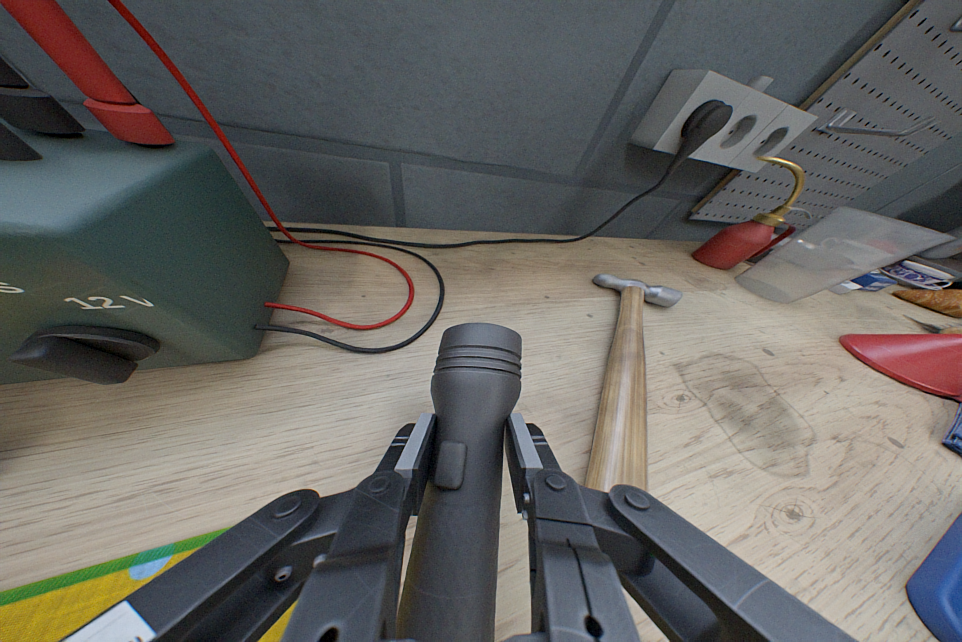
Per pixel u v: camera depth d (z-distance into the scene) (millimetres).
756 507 148
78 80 98
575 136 293
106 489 105
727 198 427
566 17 205
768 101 269
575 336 235
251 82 194
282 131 225
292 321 188
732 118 276
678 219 478
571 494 60
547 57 224
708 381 223
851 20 257
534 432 94
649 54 241
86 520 98
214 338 125
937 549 146
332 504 60
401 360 180
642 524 52
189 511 104
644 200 411
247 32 174
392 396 158
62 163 94
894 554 143
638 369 187
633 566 55
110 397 130
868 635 115
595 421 172
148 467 112
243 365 155
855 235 759
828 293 459
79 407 124
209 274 123
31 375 116
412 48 200
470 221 363
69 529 95
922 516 164
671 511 56
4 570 86
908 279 594
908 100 338
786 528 143
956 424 235
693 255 469
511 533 118
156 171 106
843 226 683
